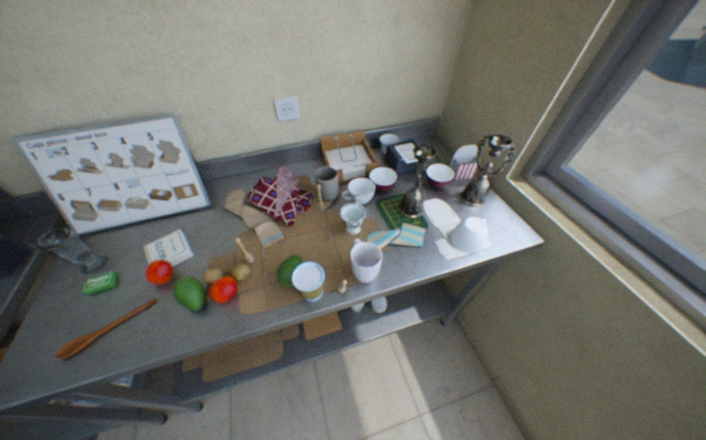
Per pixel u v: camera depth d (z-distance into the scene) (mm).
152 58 718
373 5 780
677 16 518
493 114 888
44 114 739
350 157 1018
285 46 791
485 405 1239
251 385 1321
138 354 603
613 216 707
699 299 571
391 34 854
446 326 1485
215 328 638
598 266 681
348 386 1306
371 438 1171
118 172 816
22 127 746
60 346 620
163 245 772
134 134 792
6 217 890
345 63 878
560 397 907
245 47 763
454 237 768
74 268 765
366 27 817
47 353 610
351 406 1251
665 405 612
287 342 1238
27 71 664
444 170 962
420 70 976
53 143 751
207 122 887
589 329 746
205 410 1257
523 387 1082
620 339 672
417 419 1211
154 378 1354
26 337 636
